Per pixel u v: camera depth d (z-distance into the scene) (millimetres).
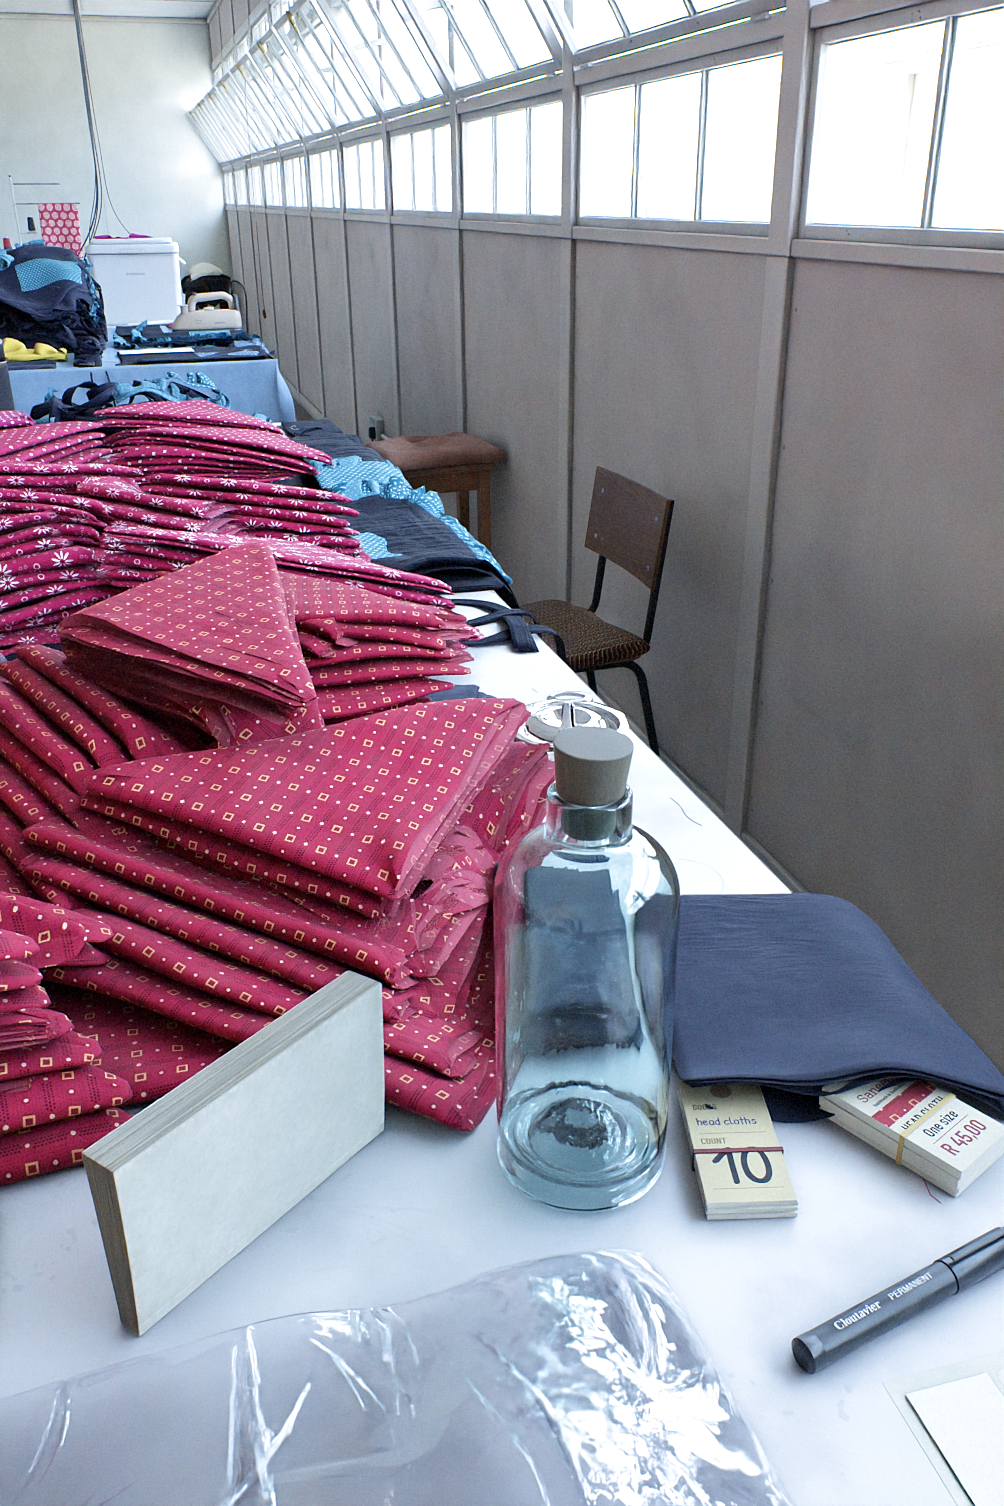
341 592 1237
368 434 6151
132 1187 545
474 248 4182
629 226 2920
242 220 11265
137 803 859
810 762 2411
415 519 1962
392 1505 505
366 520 1969
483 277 4124
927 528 1951
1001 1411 540
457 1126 698
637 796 1098
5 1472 519
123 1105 719
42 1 10759
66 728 943
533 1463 521
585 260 3214
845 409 2131
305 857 833
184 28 11849
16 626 1413
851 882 2320
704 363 2629
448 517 1973
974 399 1802
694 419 2711
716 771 2841
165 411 2464
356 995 651
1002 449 1757
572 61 3071
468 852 920
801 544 2335
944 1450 524
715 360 2578
